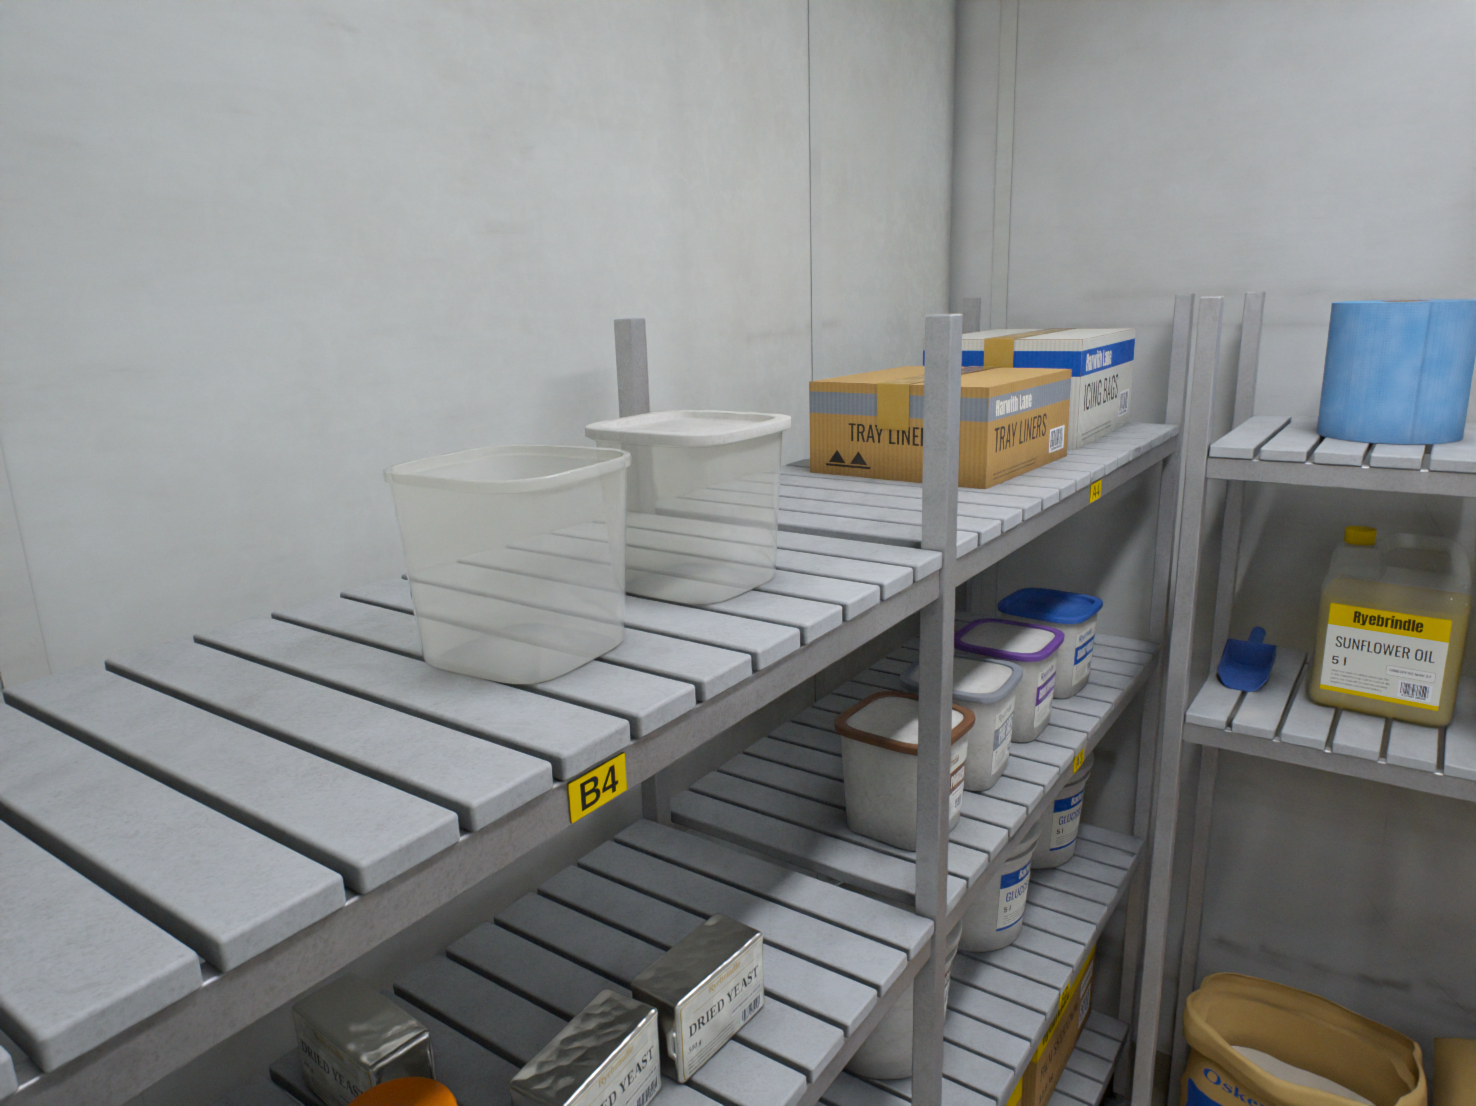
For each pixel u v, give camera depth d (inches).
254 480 36.29
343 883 19.12
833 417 55.42
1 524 29.97
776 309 62.55
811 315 65.95
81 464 31.61
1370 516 69.40
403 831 19.75
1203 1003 73.83
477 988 40.04
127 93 31.39
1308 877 77.12
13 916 17.36
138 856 19.14
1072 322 78.03
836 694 68.29
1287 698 63.20
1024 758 58.28
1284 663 68.83
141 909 18.21
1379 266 65.93
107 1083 15.47
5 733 24.95
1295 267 68.67
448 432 43.10
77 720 25.61
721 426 34.66
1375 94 64.04
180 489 34.19
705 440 31.34
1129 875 77.15
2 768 23.03
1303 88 66.15
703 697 27.16
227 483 35.50
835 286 68.06
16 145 29.18
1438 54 61.82
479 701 26.03
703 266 56.06
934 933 43.74
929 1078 45.71
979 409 50.14
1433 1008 74.09
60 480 31.18
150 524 33.53
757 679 29.50
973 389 50.10
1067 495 51.66
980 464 50.76
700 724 27.38
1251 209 69.40
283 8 35.06
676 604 34.12
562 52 45.73
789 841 50.01
